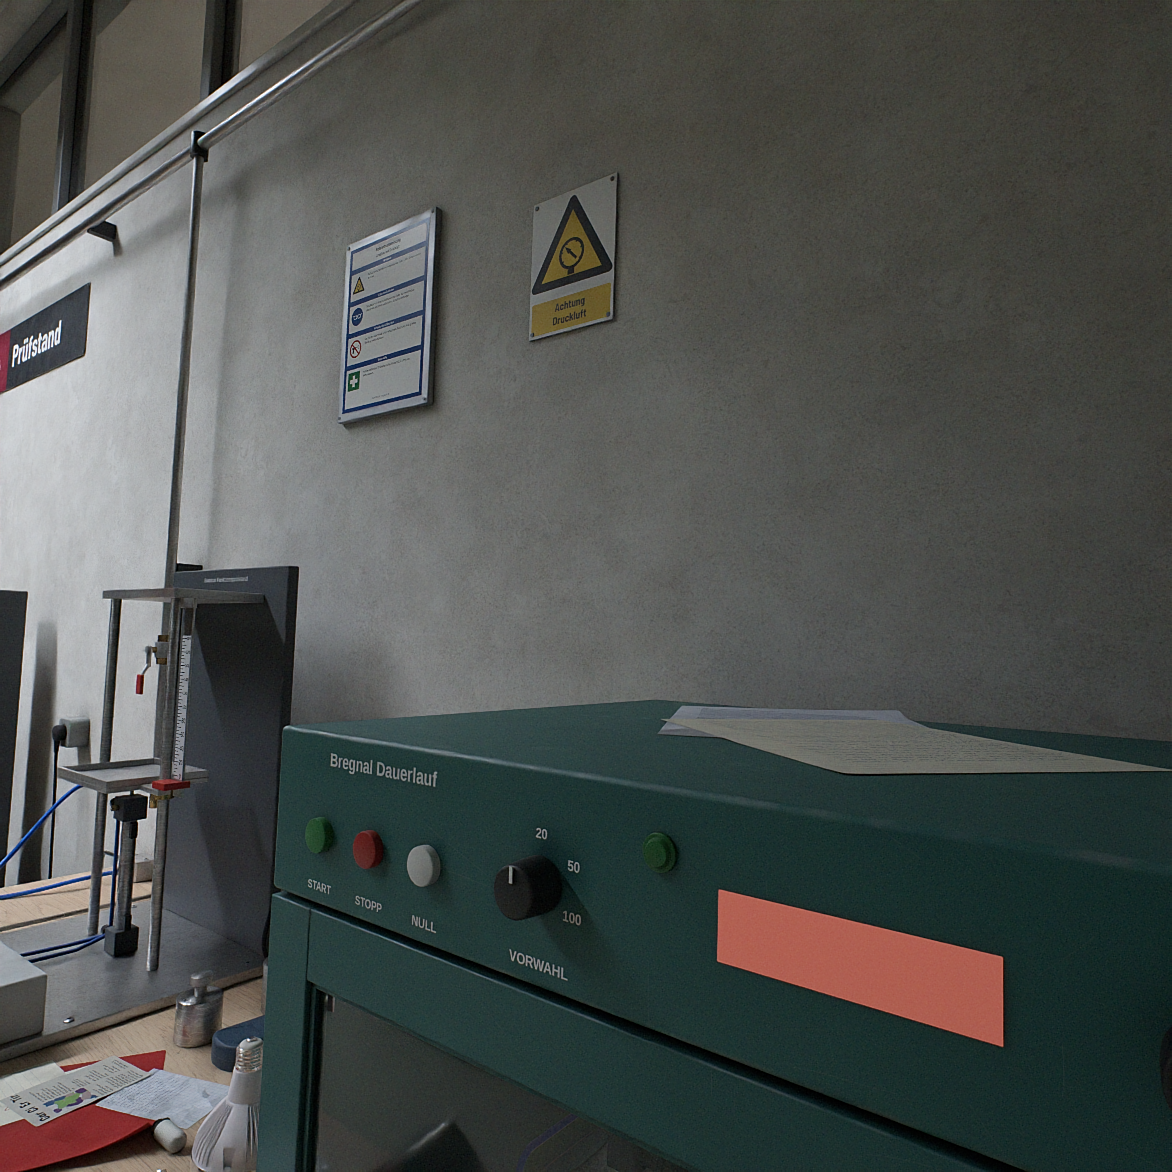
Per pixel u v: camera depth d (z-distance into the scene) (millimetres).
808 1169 313
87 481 2106
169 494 1820
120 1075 918
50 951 1227
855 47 899
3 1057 941
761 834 335
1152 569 697
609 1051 372
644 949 365
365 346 1391
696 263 1006
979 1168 278
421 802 462
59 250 2201
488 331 1225
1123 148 734
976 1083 280
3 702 2066
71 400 2213
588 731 574
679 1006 352
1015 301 780
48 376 2332
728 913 340
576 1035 384
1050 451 752
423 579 1274
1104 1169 256
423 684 1255
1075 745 584
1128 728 699
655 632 1002
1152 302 712
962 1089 282
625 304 1069
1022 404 769
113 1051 973
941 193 830
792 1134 318
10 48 3054
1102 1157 257
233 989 1151
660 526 1009
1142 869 256
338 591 1407
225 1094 889
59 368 2285
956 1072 284
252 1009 1092
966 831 291
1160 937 252
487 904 425
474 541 1210
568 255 1132
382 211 1411
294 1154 509
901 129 860
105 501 2028
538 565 1128
